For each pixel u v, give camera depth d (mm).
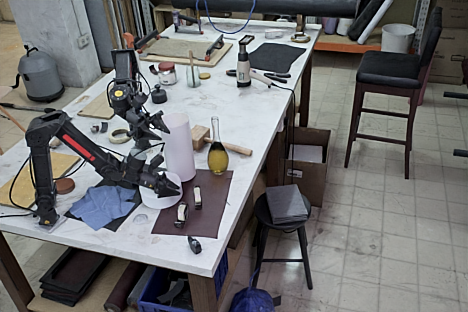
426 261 2379
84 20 4186
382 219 2660
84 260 2143
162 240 1425
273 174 2532
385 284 2262
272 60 2634
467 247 2452
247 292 1745
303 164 2594
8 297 2270
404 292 2217
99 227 1482
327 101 3939
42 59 3883
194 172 1693
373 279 2290
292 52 2726
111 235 1451
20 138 3579
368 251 2451
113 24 4272
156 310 1767
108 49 4457
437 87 4099
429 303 2159
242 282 2302
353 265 2372
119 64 1538
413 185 2919
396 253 2433
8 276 1859
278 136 2365
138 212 1541
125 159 1421
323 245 2500
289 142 2997
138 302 1750
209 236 1430
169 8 4725
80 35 4161
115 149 1881
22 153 1879
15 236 2640
